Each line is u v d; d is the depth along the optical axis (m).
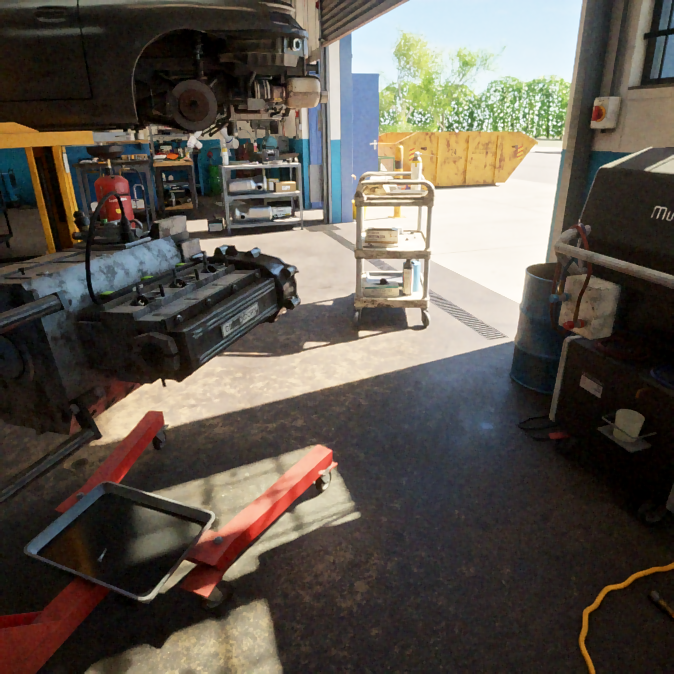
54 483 1.815
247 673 1.157
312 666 1.172
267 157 6.237
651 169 1.382
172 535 1.336
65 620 1.107
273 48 3.371
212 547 1.294
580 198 2.499
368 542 1.536
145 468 1.895
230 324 0.964
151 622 1.285
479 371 2.606
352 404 2.318
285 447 2.011
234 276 1.108
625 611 1.282
